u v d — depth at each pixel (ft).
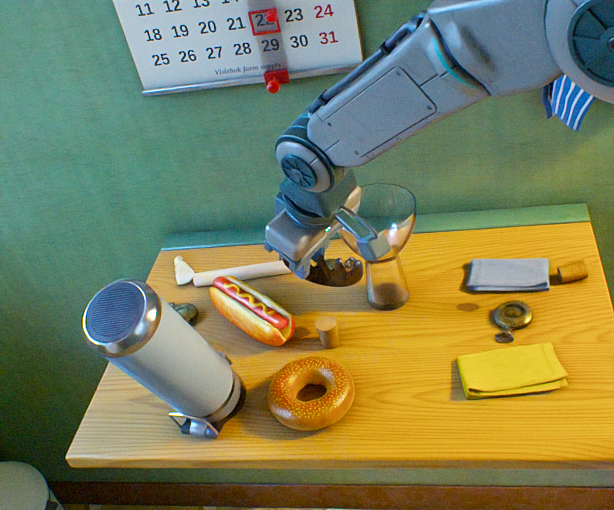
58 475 5.766
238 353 3.179
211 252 3.799
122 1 3.190
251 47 3.241
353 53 3.192
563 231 3.391
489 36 1.511
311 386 2.950
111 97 3.530
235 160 3.660
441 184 3.580
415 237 3.568
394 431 2.701
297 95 3.385
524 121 3.308
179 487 5.595
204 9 3.161
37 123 3.686
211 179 3.754
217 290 3.316
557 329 2.933
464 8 1.502
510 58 1.516
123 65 3.412
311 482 5.340
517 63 1.514
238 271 3.531
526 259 3.241
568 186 3.488
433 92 1.733
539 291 3.118
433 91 1.731
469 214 3.628
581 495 4.958
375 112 1.910
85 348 4.741
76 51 3.401
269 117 3.478
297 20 3.134
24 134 3.739
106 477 5.686
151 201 3.899
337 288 3.386
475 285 3.176
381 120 1.919
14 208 4.066
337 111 2.001
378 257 2.420
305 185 2.299
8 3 3.297
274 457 2.718
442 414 2.718
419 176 3.569
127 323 2.260
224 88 3.415
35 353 4.845
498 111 3.295
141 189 3.858
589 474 4.834
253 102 3.440
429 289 3.260
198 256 3.794
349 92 1.922
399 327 3.112
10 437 5.520
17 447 5.594
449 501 5.216
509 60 1.521
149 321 2.261
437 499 5.221
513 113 3.291
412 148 3.476
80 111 3.605
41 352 4.830
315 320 3.247
